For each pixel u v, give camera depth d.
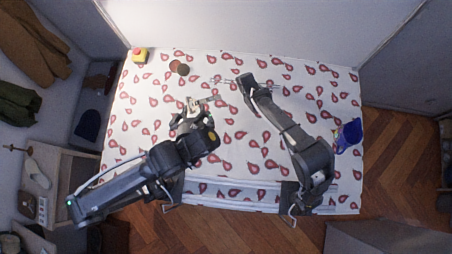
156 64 0.952
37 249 0.621
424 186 1.480
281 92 0.906
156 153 0.405
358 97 0.897
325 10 0.616
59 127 1.098
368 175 1.538
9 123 0.656
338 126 0.864
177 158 0.417
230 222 1.481
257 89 0.675
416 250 0.630
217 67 0.940
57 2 0.727
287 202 0.758
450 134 1.404
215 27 0.798
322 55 0.887
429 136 1.601
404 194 1.476
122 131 0.873
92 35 1.047
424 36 0.707
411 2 0.457
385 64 1.031
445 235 0.702
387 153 1.578
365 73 1.182
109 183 0.393
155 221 1.483
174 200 0.765
